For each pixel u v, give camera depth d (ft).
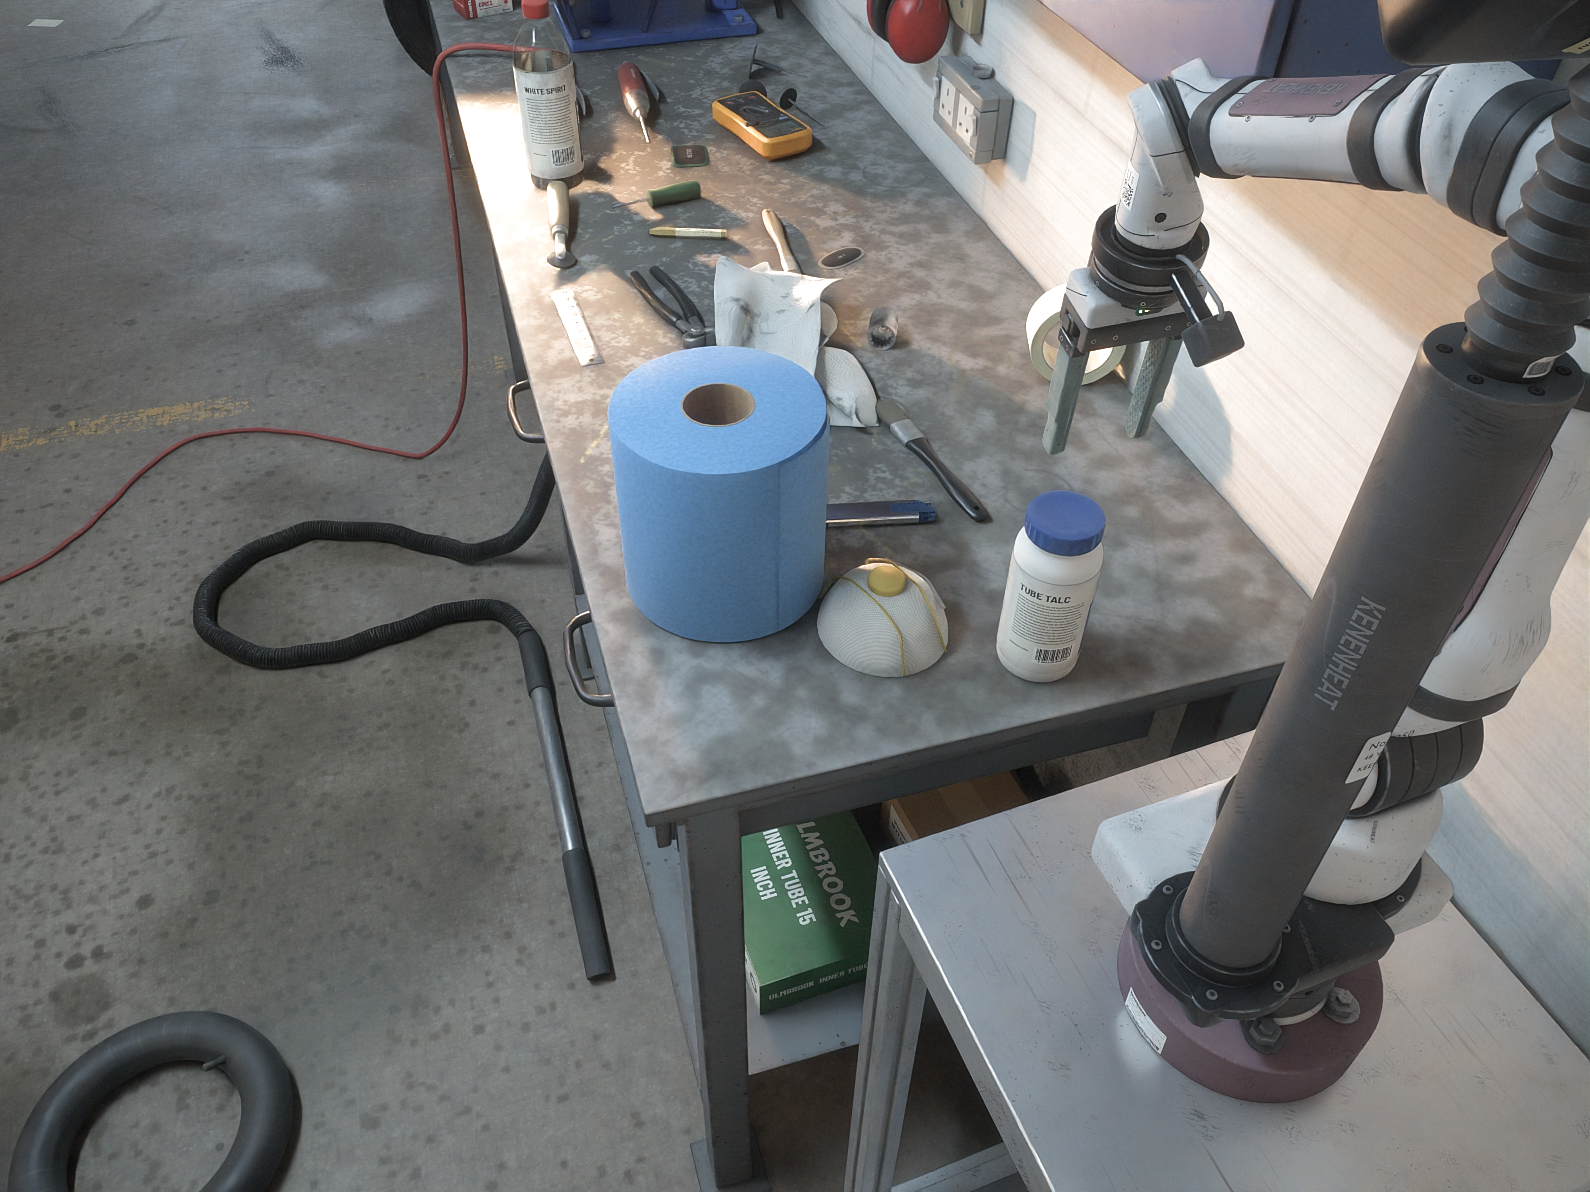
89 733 7.103
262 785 6.846
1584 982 3.036
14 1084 5.619
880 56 6.330
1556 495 1.687
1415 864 2.292
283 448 9.054
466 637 7.681
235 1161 5.178
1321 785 1.802
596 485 4.121
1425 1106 2.669
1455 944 2.953
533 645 7.453
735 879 3.673
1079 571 3.195
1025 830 3.180
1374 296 3.267
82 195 11.908
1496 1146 2.609
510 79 6.596
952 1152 5.435
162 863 6.475
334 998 5.935
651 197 5.497
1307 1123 2.641
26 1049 5.739
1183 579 3.813
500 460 8.972
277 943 6.145
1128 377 4.572
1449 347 1.401
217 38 14.875
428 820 6.686
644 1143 5.452
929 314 4.918
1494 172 1.618
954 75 5.161
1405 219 3.109
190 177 12.204
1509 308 1.303
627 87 6.245
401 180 12.195
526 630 7.546
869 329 4.674
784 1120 5.531
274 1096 5.390
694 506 3.234
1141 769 3.326
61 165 12.371
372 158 12.545
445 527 8.432
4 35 14.887
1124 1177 2.557
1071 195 4.714
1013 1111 2.655
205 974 6.020
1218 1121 2.642
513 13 7.313
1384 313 3.244
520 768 6.946
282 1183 5.317
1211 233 3.904
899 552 3.892
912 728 3.373
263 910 6.279
